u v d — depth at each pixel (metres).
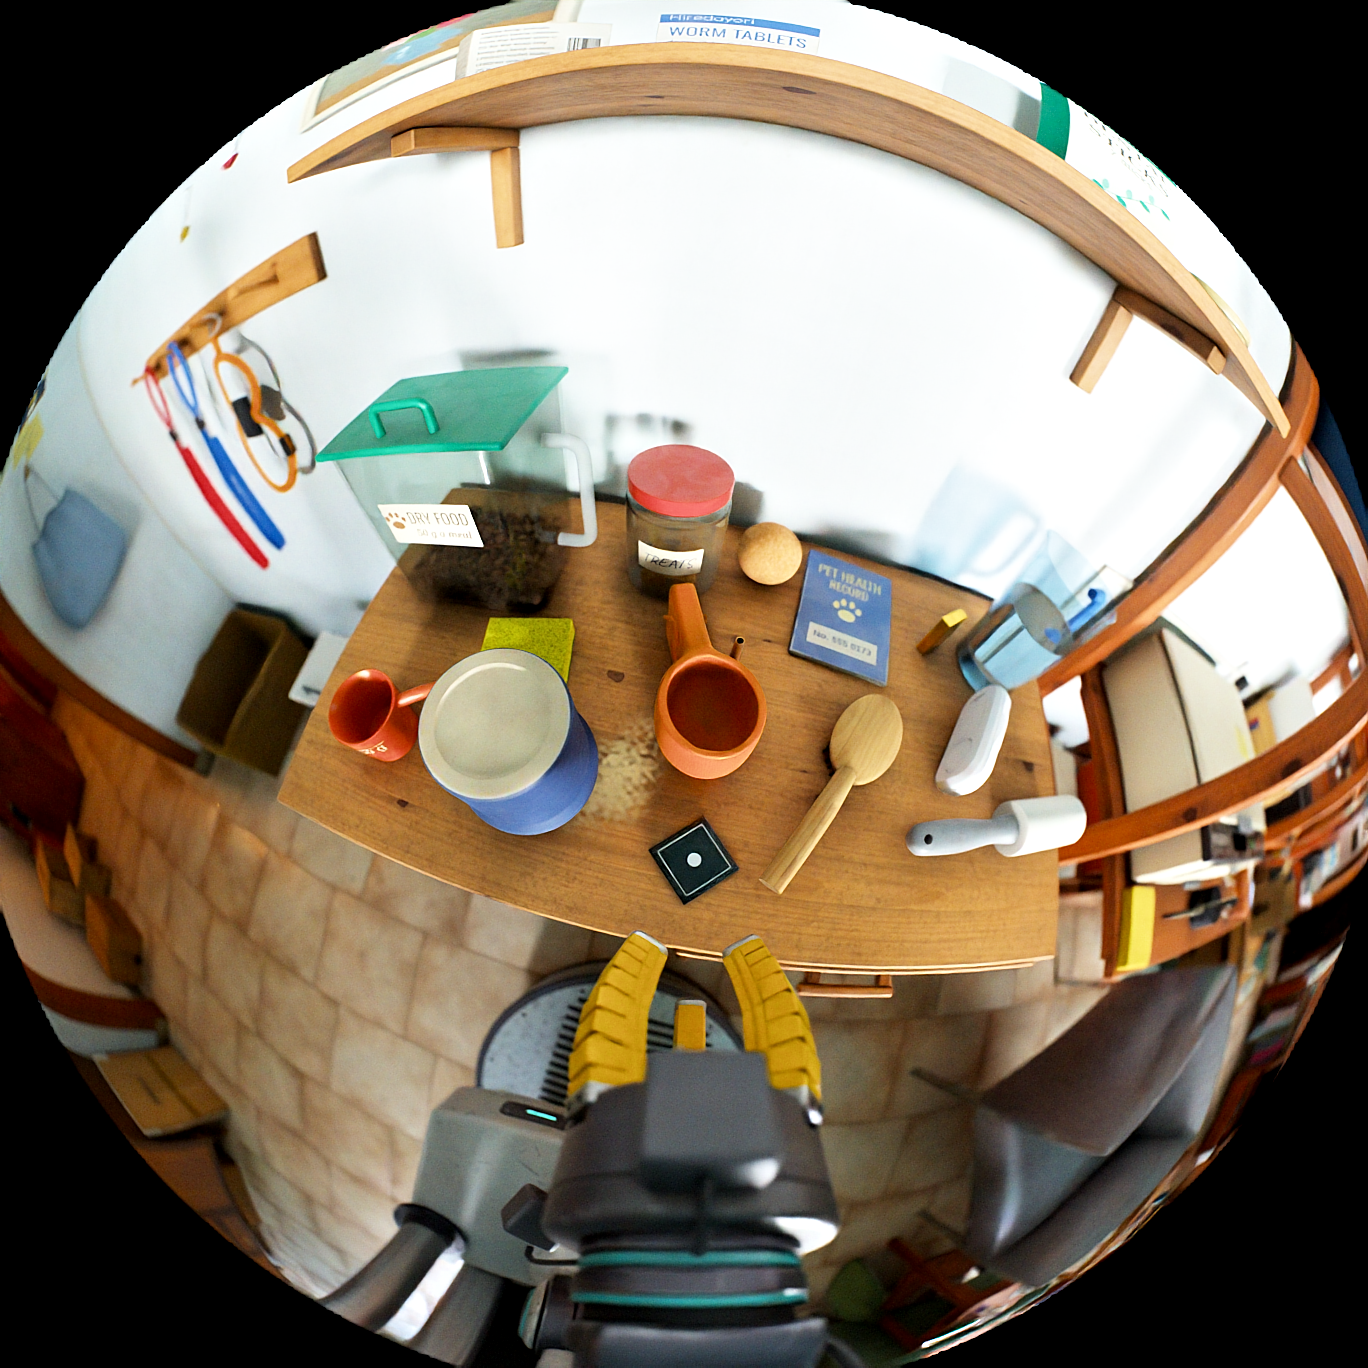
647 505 0.318
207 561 0.781
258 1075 0.523
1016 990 0.869
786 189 0.163
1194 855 0.226
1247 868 0.249
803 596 0.429
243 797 0.943
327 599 0.865
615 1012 0.137
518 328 0.304
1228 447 0.135
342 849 0.941
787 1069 0.108
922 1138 0.660
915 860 0.320
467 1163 0.214
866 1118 0.714
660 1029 0.650
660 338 0.307
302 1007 0.700
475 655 0.251
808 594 0.431
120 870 0.640
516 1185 0.209
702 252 0.227
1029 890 0.307
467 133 0.085
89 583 0.329
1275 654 0.255
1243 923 0.381
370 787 0.311
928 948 0.285
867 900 0.304
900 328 0.246
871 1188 0.583
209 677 0.900
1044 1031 0.787
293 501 0.547
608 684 0.374
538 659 0.253
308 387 0.342
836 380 0.309
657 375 0.342
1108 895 0.331
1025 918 0.294
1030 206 0.082
